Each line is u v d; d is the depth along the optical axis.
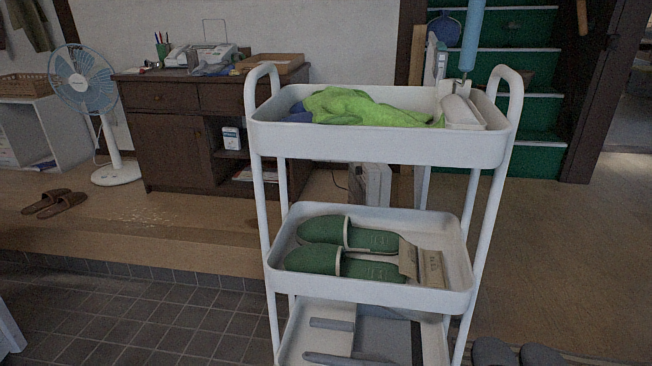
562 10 2.049
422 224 0.903
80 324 1.502
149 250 1.611
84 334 1.456
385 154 0.553
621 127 2.712
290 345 0.971
